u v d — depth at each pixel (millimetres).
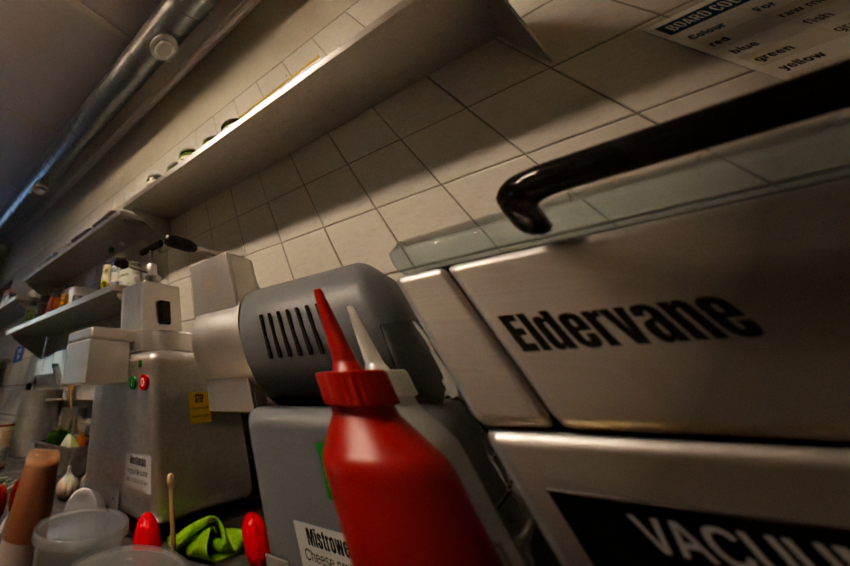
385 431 151
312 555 303
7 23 1759
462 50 707
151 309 805
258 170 1082
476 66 691
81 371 629
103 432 653
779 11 424
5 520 507
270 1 1549
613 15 553
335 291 418
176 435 570
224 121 1105
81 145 2197
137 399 616
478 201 589
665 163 445
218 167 1061
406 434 150
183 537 434
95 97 1899
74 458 847
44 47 1888
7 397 2024
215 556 421
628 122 488
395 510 130
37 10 1703
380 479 137
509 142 592
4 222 3160
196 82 1826
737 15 449
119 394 665
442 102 715
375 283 402
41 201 3416
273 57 1323
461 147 648
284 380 428
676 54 479
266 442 379
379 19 658
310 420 355
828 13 396
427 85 758
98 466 621
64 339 1731
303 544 312
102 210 2125
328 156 893
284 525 331
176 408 600
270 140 951
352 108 848
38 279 2003
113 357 667
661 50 493
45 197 3348
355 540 136
